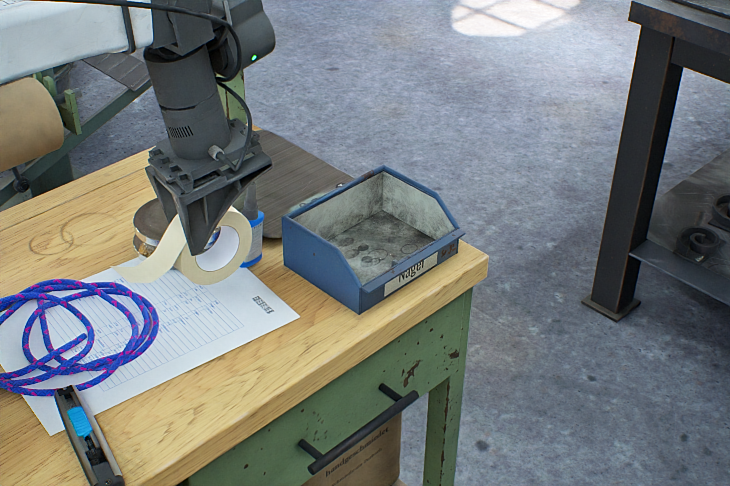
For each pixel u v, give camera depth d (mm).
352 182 1213
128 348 1049
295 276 1177
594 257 2717
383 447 1441
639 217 2344
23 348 1059
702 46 1999
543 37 3868
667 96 2165
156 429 978
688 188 2623
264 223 1233
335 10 4057
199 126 914
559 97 3467
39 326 1097
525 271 2663
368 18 3996
